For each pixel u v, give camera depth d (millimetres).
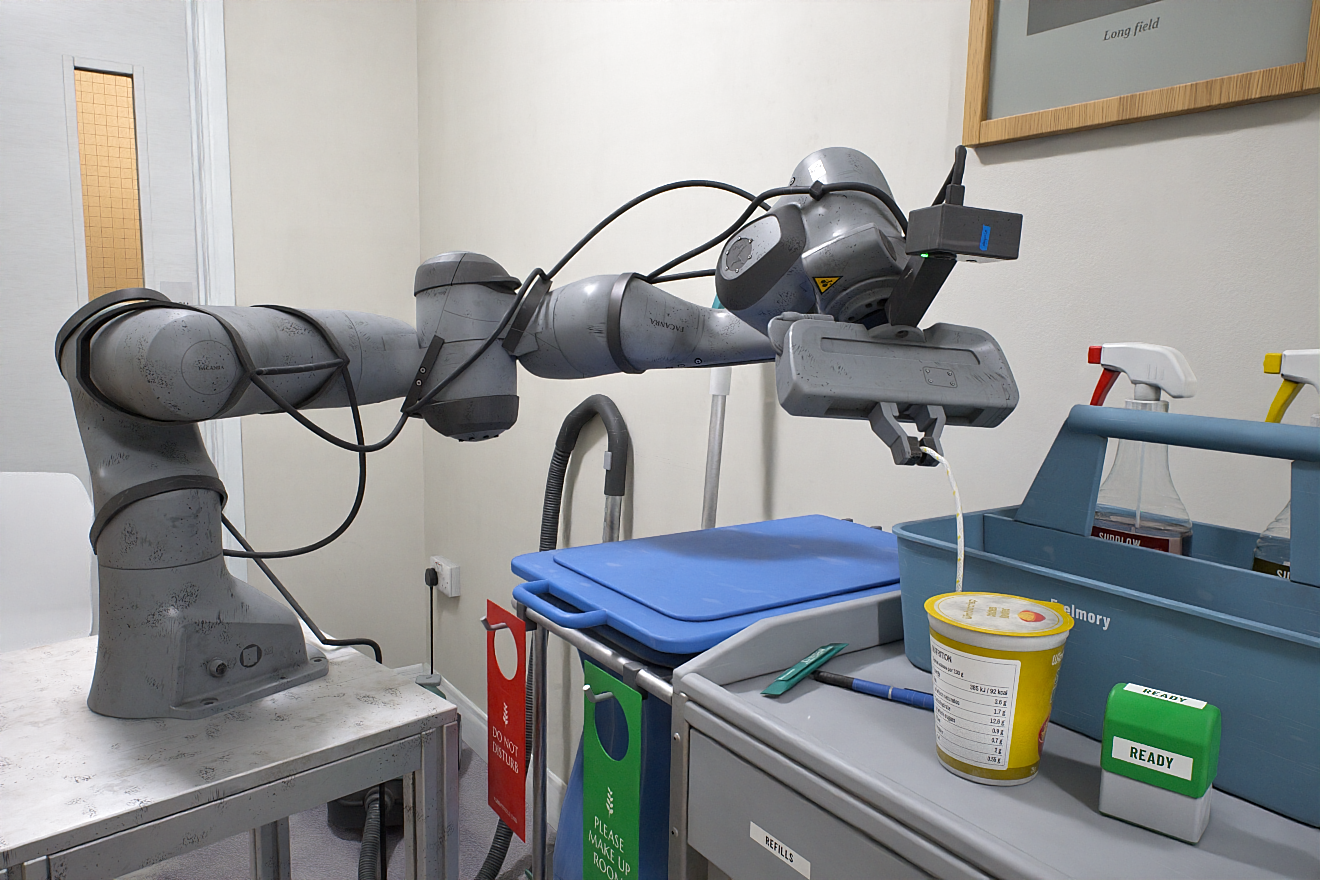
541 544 2055
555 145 2046
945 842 528
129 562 888
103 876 727
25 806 734
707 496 1494
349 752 861
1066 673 683
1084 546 801
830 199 819
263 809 811
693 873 757
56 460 2381
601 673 801
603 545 1041
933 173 1220
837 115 1353
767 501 1534
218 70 2393
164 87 2411
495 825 2233
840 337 748
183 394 827
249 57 2444
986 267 1163
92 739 849
